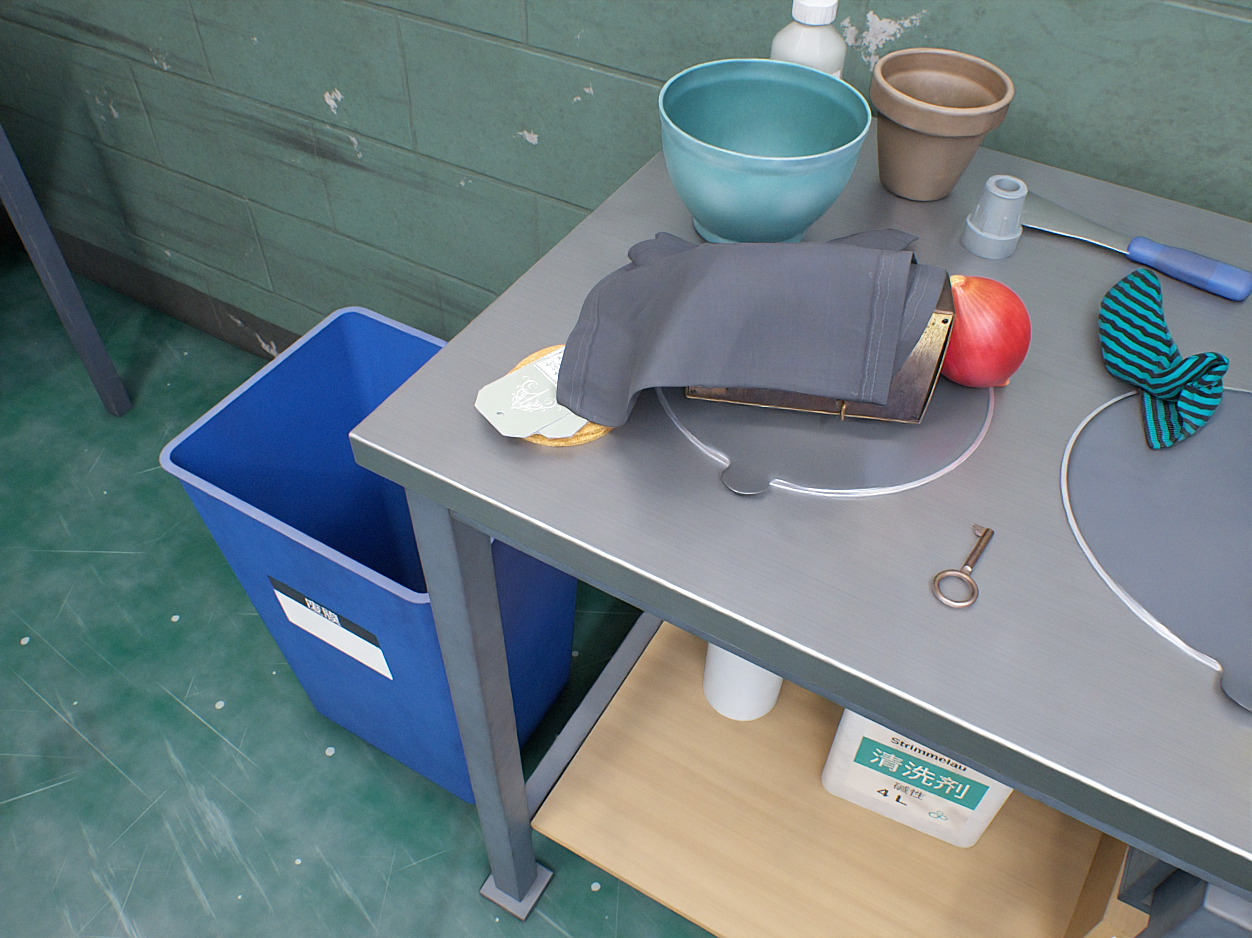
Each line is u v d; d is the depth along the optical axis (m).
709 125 0.818
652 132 1.149
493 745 0.935
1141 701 0.514
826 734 1.226
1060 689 0.519
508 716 0.941
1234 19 0.785
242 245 1.750
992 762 0.512
